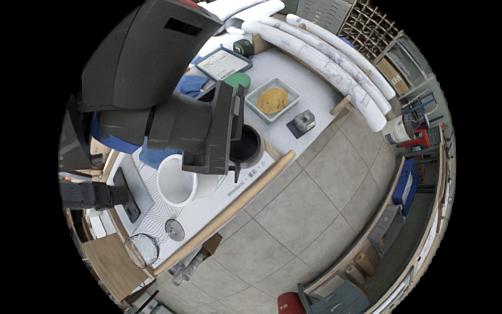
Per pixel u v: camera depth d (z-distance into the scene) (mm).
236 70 303
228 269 952
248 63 311
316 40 222
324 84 312
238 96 128
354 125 1096
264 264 962
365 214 1004
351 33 897
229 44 330
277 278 942
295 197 1026
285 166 275
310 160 1057
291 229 999
